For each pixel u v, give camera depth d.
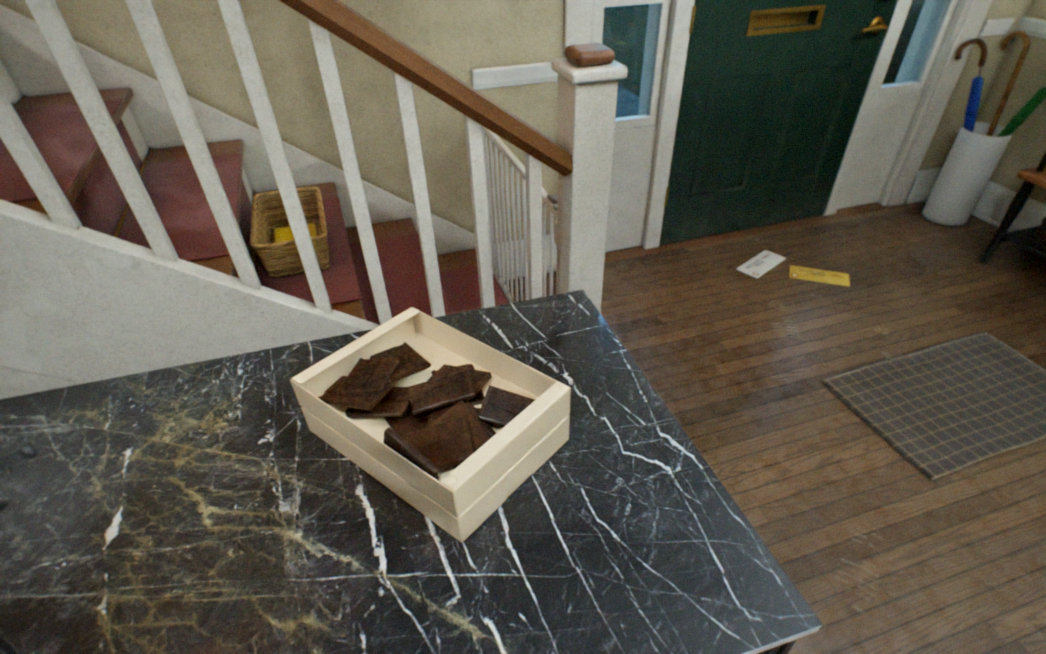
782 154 2.730
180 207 1.530
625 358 1.171
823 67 2.509
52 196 1.002
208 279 1.158
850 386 2.069
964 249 2.805
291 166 2.031
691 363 2.182
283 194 1.124
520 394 0.997
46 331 1.118
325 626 0.763
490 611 0.777
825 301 2.482
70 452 0.993
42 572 0.824
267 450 0.993
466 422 0.877
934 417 1.956
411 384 1.018
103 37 1.668
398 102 1.093
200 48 1.757
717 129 2.530
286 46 1.824
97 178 1.399
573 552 0.843
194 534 0.870
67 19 1.619
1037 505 1.694
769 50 2.372
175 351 1.231
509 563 0.830
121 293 1.119
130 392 1.105
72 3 1.602
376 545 0.854
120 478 0.950
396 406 0.944
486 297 1.435
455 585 0.805
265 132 1.047
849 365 2.168
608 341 1.213
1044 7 2.592
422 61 1.043
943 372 2.127
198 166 1.046
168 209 1.522
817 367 2.160
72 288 1.084
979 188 2.855
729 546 0.848
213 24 1.731
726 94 2.438
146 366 1.231
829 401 2.024
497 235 2.290
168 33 1.710
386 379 0.962
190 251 1.356
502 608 0.780
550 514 0.892
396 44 1.013
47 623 0.769
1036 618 1.442
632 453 0.983
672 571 0.819
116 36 1.676
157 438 1.016
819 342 2.272
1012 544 1.598
